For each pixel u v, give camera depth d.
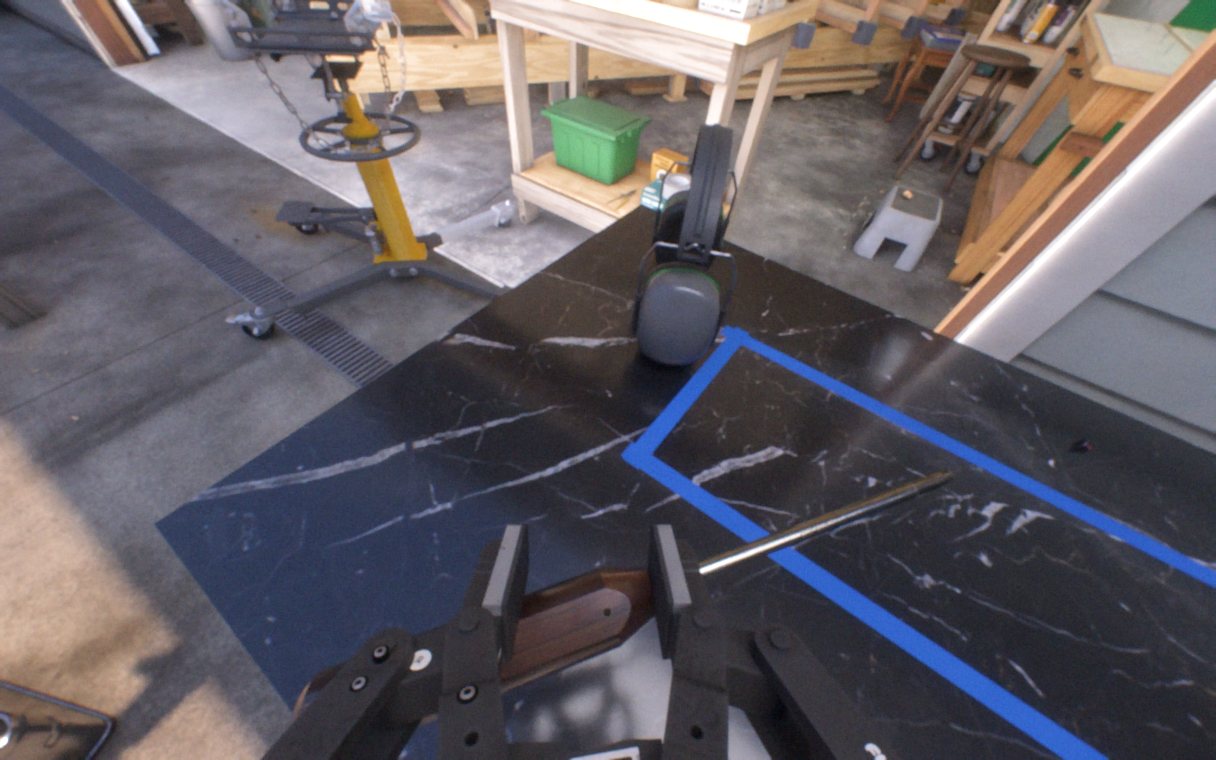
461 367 0.455
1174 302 0.633
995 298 0.774
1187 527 0.398
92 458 1.101
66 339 1.337
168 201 1.850
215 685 0.832
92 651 0.850
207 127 2.315
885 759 0.081
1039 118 2.242
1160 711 0.303
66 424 1.155
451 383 0.440
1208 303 0.614
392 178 1.371
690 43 1.091
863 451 0.425
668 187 1.534
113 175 1.941
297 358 1.358
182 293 1.503
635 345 0.495
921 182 2.557
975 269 1.838
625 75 2.845
